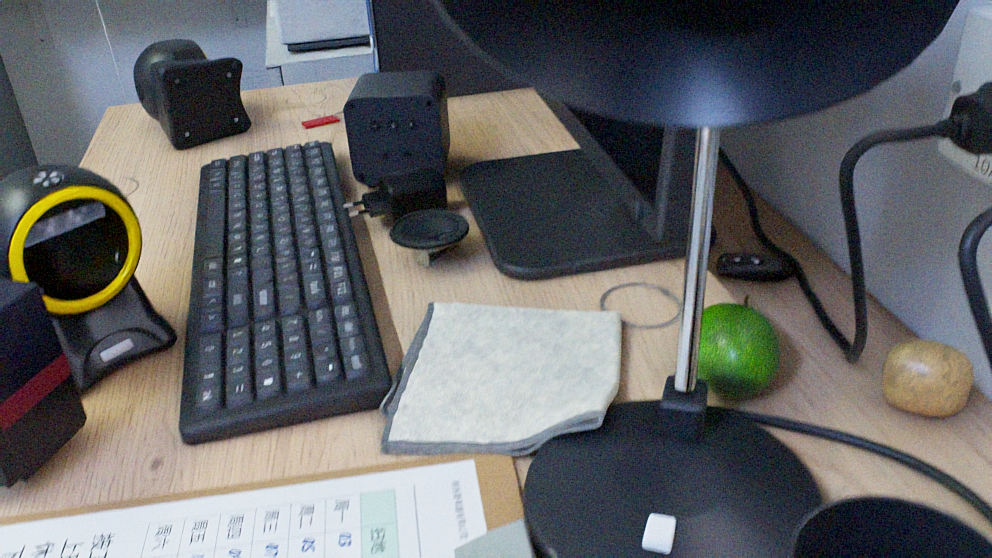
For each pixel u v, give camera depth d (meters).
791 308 0.648
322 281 0.669
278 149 0.907
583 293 0.681
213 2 1.981
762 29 0.306
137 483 0.525
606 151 0.586
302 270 0.688
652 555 0.431
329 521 0.486
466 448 0.526
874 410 0.546
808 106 0.291
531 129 0.980
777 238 0.739
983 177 0.477
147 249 0.782
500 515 0.483
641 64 0.319
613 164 0.576
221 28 2.012
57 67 1.978
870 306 0.645
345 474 0.518
